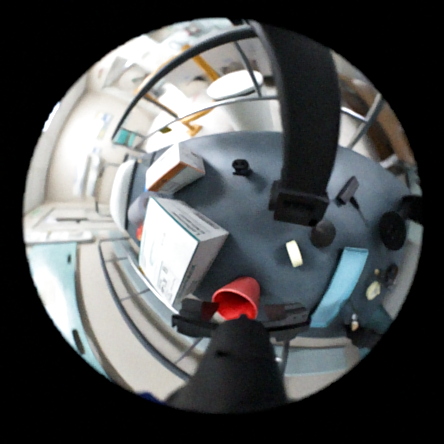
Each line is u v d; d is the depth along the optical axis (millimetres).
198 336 84
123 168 583
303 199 99
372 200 113
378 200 99
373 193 109
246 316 84
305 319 72
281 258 238
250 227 275
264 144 252
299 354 144
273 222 249
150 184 300
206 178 334
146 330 226
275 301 236
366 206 127
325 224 183
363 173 123
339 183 168
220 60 401
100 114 784
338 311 124
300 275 213
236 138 288
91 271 319
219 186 314
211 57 350
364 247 126
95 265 382
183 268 203
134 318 252
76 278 188
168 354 159
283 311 94
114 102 893
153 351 116
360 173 129
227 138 301
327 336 119
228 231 302
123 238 717
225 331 62
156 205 246
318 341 179
